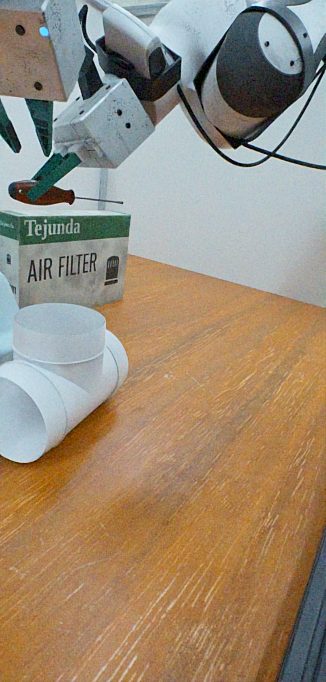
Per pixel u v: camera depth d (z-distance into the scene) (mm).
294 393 626
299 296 1168
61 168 425
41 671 240
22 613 270
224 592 304
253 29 369
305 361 752
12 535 325
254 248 1203
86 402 425
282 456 473
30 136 1128
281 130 1072
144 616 279
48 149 387
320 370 723
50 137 377
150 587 300
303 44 375
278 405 584
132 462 428
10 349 504
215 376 644
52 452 425
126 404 532
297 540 360
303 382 667
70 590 289
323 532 358
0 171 1086
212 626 279
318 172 1051
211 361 695
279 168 1102
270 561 335
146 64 396
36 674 238
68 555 315
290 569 330
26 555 310
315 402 608
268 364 716
